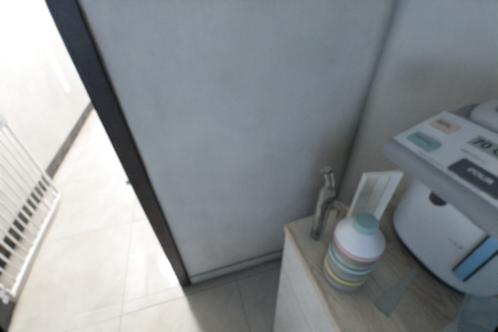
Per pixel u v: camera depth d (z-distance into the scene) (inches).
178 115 26.12
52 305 45.97
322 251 18.36
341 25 25.28
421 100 25.11
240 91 26.55
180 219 36.35
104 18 19.15
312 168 38.09
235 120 28.62
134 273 50.89
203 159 30.74
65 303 46.25
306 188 40.81
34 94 77.43
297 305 22.33
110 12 19.03
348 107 32.55
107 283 49.29
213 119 27.68
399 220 18.14
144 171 28.80
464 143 11.20
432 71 23.38
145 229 60.21
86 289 48.39
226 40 22.90
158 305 45.57
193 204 35.19
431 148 11.55
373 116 32.22
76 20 18.35
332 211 21.52
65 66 102.72
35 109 76.44
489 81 19.06
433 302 15.14
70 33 18.72
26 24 79.72
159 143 27.51
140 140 26.58
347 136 35.97
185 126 27.17
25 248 56.61
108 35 19.91
